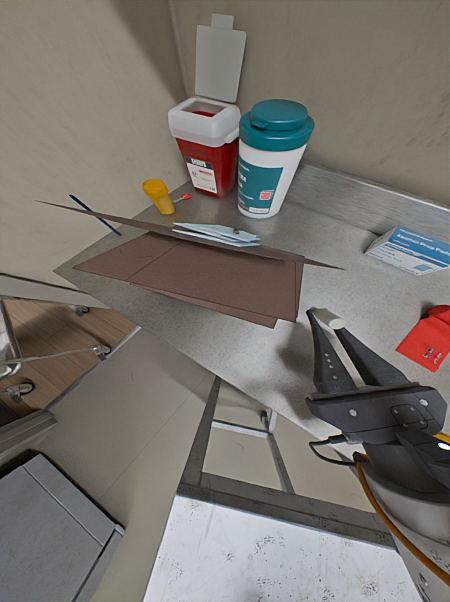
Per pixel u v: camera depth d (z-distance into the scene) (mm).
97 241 362
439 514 102
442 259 283
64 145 252
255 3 203
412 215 303
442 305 290
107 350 1026
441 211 276
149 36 243
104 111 260
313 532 187
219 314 300
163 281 218
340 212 368
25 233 288
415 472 119
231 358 272
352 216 362
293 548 182
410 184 284
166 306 306
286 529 188
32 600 522
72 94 226
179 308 304
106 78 239
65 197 295
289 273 283
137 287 320
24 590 530
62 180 277
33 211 276
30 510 678
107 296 313
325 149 299
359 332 289
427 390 157
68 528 686
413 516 108
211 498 201
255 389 255
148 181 334
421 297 314
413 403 150
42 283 361
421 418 142
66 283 409
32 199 266
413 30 172
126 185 359
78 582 589
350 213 358
